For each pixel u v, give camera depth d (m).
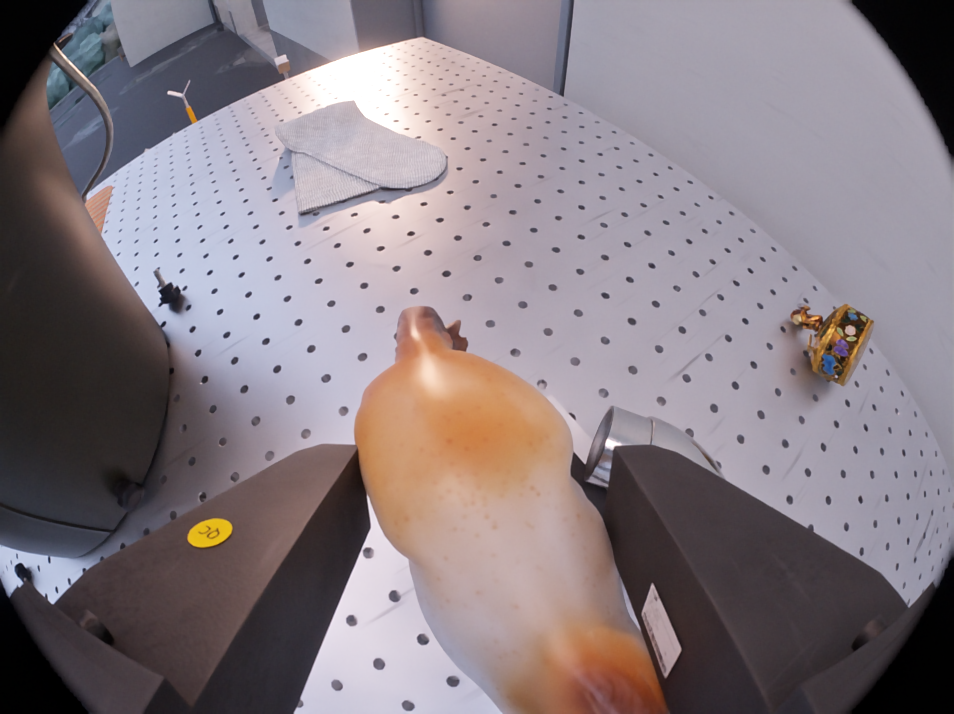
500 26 0.883
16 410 0.093
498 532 0.071
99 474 0.153
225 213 0.320
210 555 0.050
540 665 0.061
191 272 0.283
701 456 0.159
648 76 0.432
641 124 0.495
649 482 0.073
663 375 0.224
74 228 0.132
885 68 0.144
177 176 0.370
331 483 0.075
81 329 0.137
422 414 0.084
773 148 0.345
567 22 0.473
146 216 0.335
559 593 0.068
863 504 0.170
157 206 0.342
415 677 0.149
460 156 0.341
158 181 0.372
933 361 0.247
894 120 0.180
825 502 0.176
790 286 0.259
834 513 0.171
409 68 0.470
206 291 0.271
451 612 0.070
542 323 0.245
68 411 0.128
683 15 0.327
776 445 0.197
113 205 0.362
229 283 0.273
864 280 0.315
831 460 0.188
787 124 0.311
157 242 0.309
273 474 0.078
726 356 0.229
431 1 1.025
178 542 0.052
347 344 0.241
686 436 0.167
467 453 0.077
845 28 0.160
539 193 0.310
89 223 0.154
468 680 0.148
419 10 1.089
